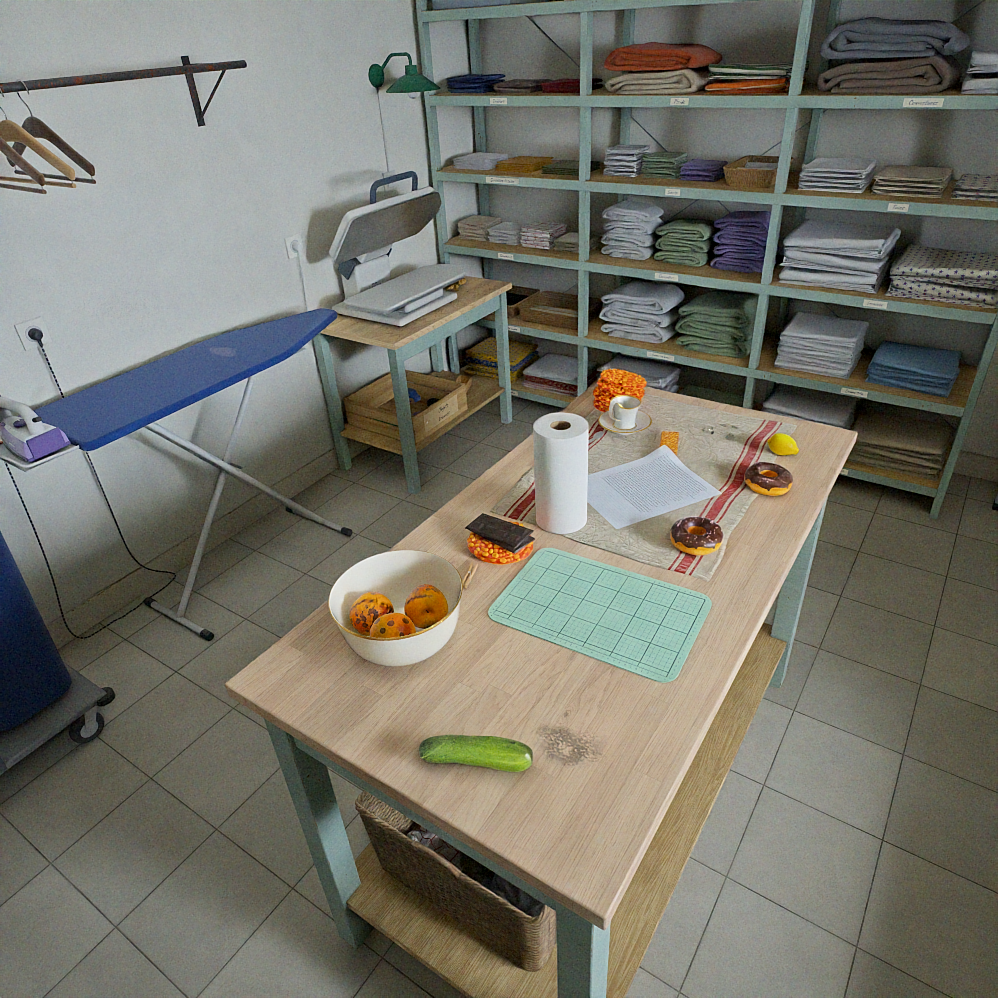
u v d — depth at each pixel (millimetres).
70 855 1926
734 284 2937
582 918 975
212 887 1833
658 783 1027
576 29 3216
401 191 3414
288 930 1736
